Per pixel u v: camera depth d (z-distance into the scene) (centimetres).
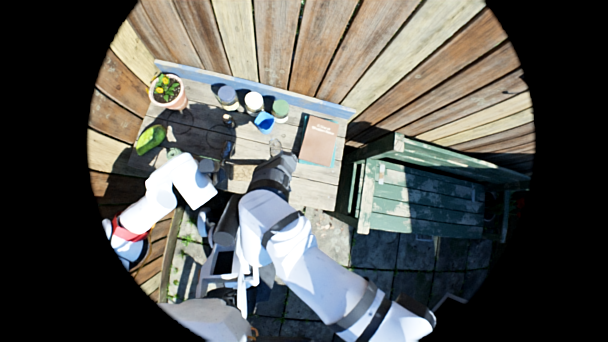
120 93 59.1
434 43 44.9
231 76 75.2
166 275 119.4
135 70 63.6
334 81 70.3
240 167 72.7
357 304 18.6
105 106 53.0
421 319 18.6
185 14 49.4
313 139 80.9
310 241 26.3
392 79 62.7
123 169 68.8
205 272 67.1
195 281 127.4
